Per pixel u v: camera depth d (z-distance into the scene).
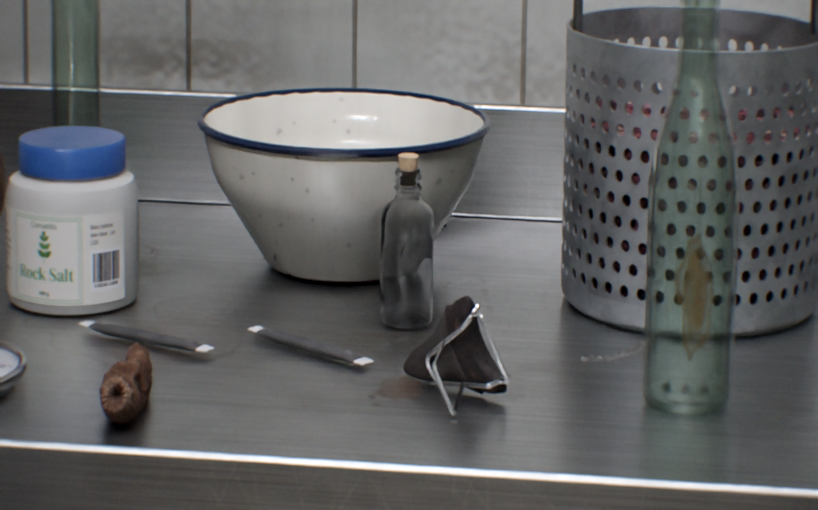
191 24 2.077
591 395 1.596
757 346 1.711
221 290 1.824
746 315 1.721
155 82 2.090
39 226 1.735
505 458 1.474
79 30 2.091
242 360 1.655
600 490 1.445
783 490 1.433
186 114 2.073
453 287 1.844
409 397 1.584
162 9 2.078
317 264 1.826
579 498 1.448
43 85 2.087
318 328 1.732
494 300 1.812
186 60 2.084
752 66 1.689
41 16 2.093
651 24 1.875
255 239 1.857
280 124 1.969
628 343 1.712
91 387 1.592
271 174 1.786
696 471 1.458
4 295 1.799
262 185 1.795
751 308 1.721
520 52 2.046
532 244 1.975
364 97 1.986
